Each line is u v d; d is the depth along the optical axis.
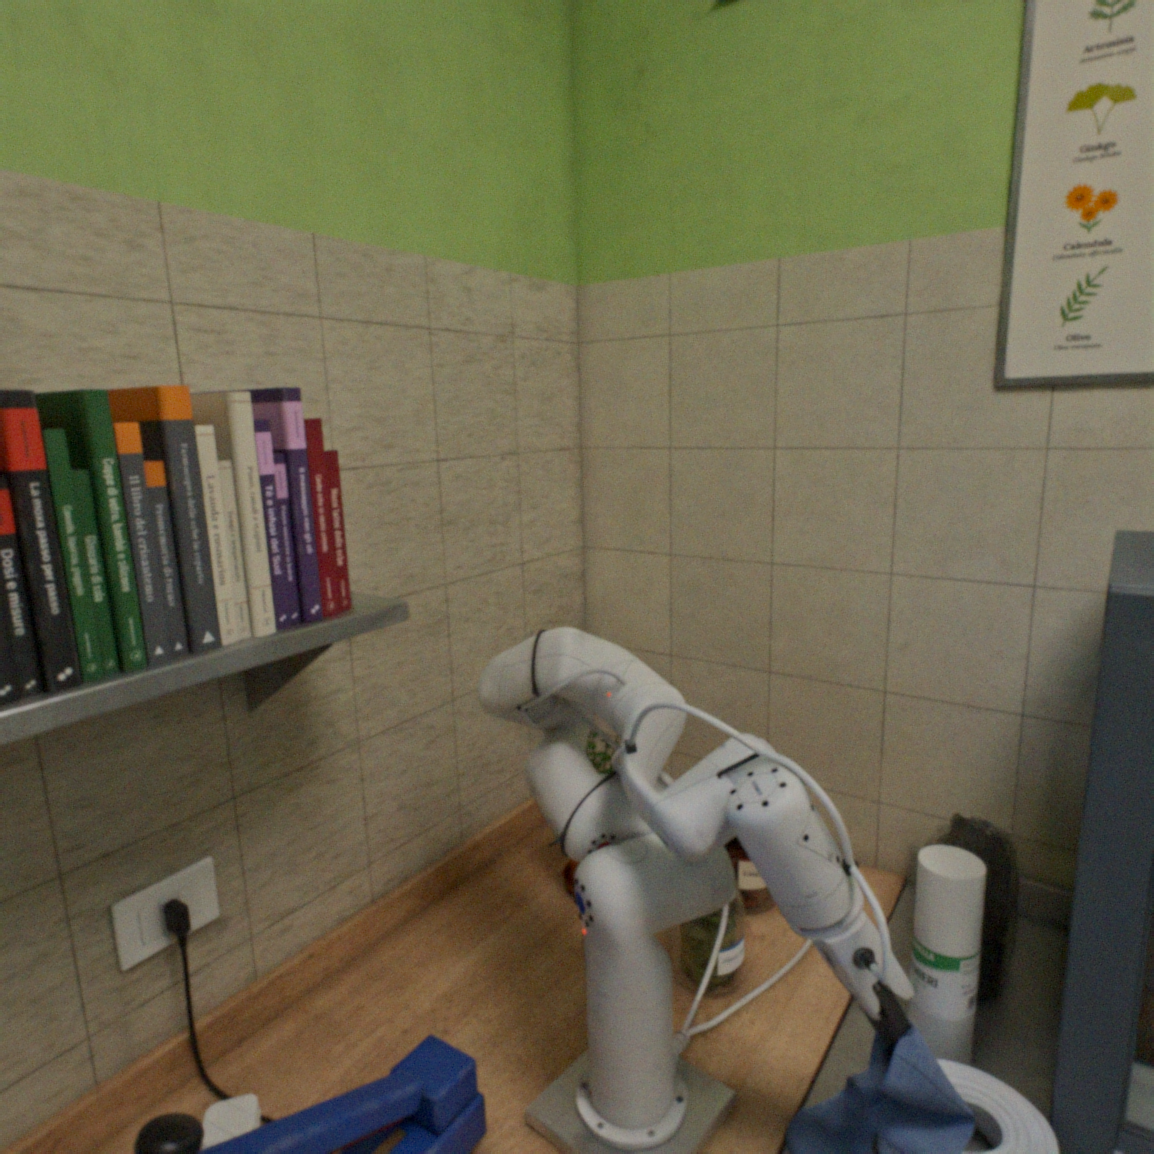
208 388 0.923
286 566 0.804
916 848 1.315
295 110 0.983
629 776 0.799
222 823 0.991
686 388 1.411
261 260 0.963
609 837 0.896
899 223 1.169
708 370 1.381
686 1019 0.983
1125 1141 0.787
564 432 1.512
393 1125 0.826
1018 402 1.125
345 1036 1.027
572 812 0.899
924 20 1.106
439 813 1.321
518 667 0.971
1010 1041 0.991
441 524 1.261
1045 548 1.139
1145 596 0.695
